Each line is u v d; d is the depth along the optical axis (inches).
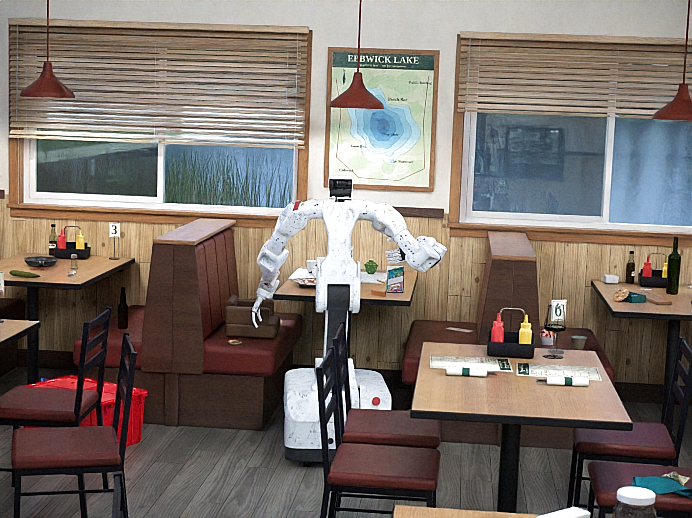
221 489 220.41
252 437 254.45
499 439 253.84
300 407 233.00
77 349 260.33
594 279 293.74
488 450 251.02
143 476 226.20
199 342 257.20
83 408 204.26
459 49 289.15
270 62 292.04
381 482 171.61
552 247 293.72
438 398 172.03
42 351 309.27
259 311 265.35
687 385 189.03
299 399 233.56
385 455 181.52
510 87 287.81
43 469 175.68
